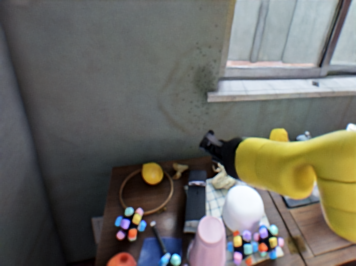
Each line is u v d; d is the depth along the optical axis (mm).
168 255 584
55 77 691
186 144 949
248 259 573
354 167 204
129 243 607
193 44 766
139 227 619
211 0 719
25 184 711
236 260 567
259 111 981
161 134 892
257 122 1006
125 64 733
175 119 879
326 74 1172
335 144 221
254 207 660
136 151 895
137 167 836
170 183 792
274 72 1035
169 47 748
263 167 303
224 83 942
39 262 796
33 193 760
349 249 659
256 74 1013
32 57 650
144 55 737
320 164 225
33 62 656
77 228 990
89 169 871
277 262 608
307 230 697
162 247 599
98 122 796
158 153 929
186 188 781
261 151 321
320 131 1157
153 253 591
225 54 926
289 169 268
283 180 274
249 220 635
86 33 661
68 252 1042
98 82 734
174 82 809
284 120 1048
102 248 589
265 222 704
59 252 978
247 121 987
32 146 756
